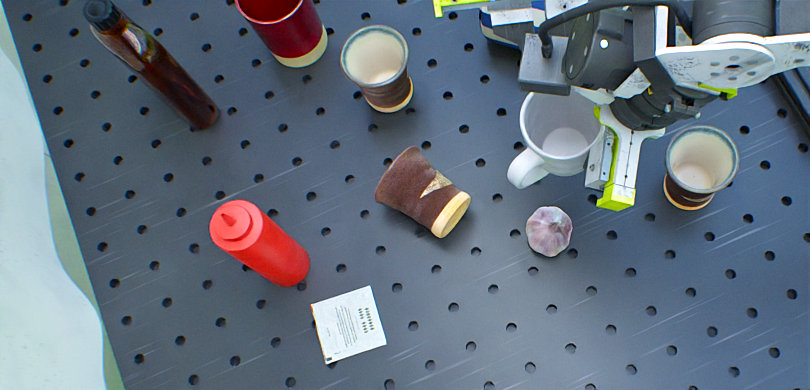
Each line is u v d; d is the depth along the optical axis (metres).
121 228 0.964
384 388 0.897
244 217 0.779
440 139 0.974
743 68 0.526
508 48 1.002
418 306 0.920
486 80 1.005
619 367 0.890
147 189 0.976
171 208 0.968
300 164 0.988
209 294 0.936
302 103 0.996
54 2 1.054
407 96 0.976
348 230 0.949
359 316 0.917
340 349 0.910
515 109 0.980
